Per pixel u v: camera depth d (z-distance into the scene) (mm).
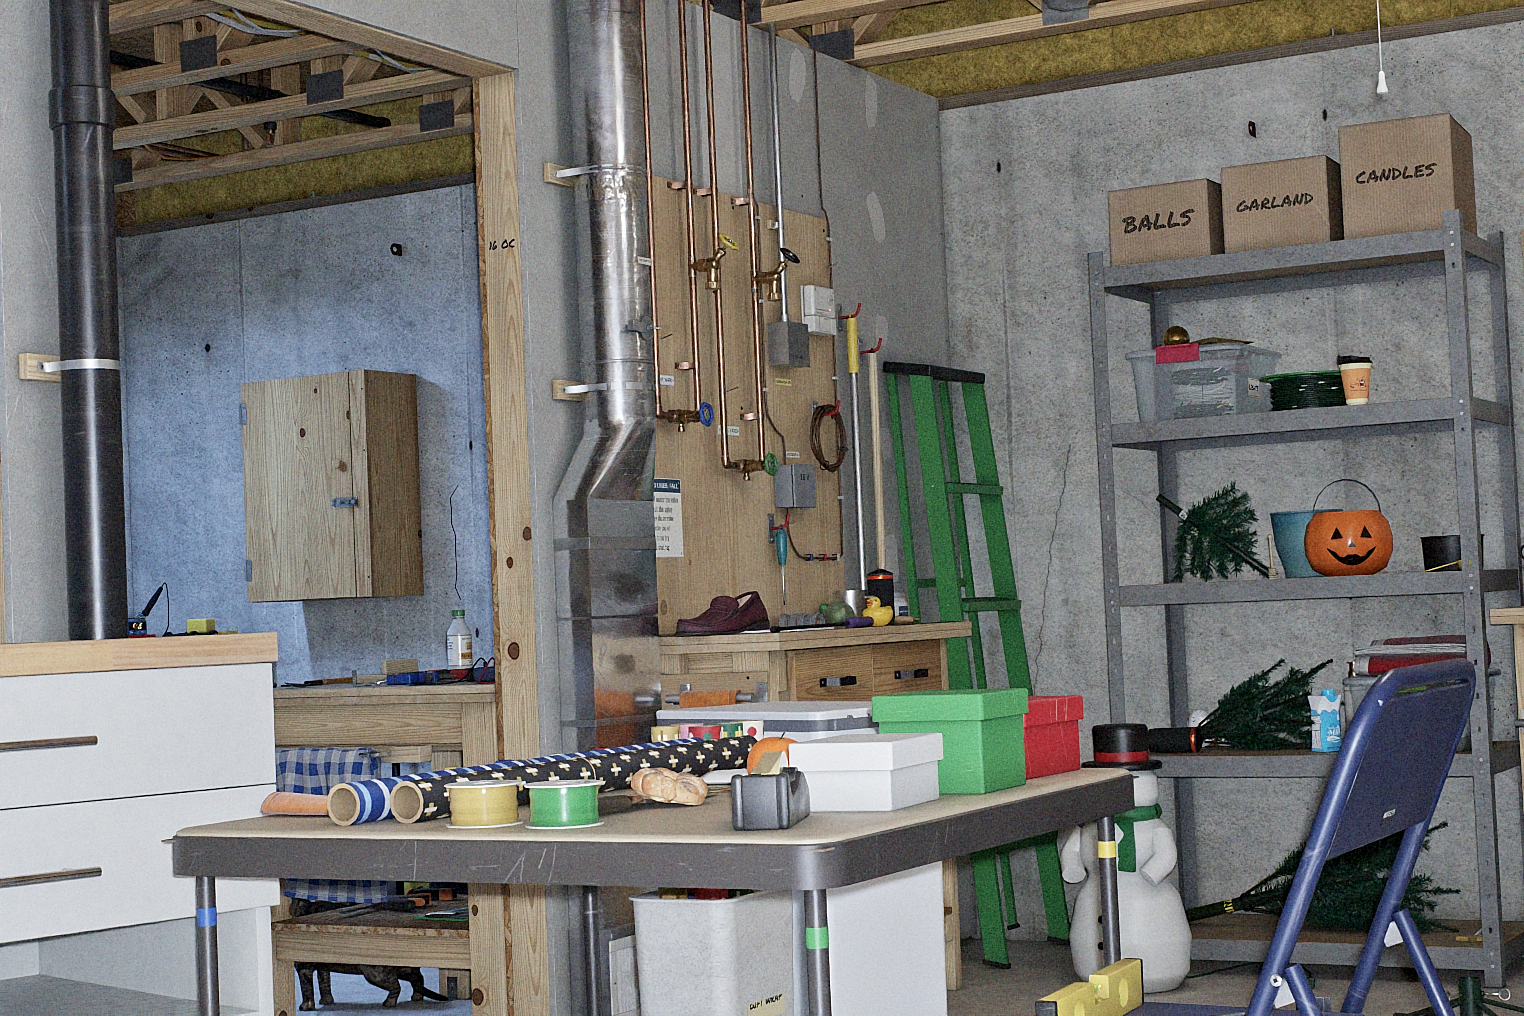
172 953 3208
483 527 7367
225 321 7902
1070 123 6423
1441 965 5436
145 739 2936
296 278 7754
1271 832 6118
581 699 4805
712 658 5079
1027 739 2881
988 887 5994
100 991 3281
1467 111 5901
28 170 3665
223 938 3116
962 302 6573
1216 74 6223
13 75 3650
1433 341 5933
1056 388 6431
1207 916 5945
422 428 7490
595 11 4882
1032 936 6441
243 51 5866
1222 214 5892
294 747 5140
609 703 4835
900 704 2735
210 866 2643
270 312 7807
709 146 5388
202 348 7951
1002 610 6405
